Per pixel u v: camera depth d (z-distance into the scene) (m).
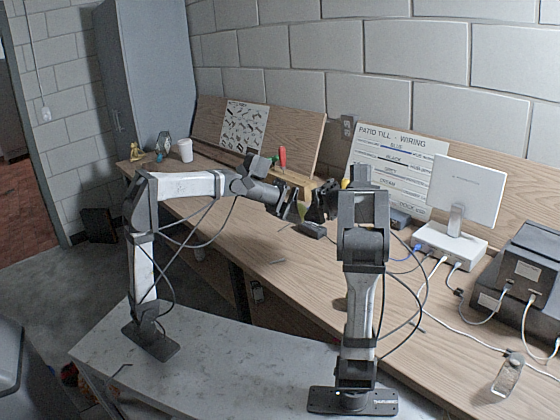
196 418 0.712
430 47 1.135
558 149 0.906
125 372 0.828
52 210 2.774
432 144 1.231
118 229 3.217
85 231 3.042
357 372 0.662
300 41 1.604
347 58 1.438
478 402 0.621
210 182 0.885
